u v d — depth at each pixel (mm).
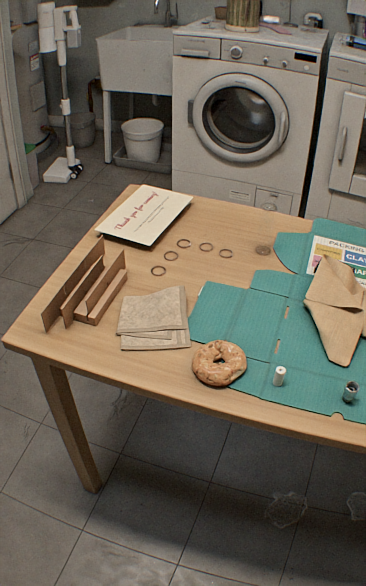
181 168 2398
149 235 1009
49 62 3042
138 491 1365
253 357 793
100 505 1322
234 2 1809
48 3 2013
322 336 808
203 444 1497
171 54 2238
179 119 2207
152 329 828
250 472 1418
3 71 1976
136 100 3075
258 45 1814
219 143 2195
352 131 1902
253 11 1834
